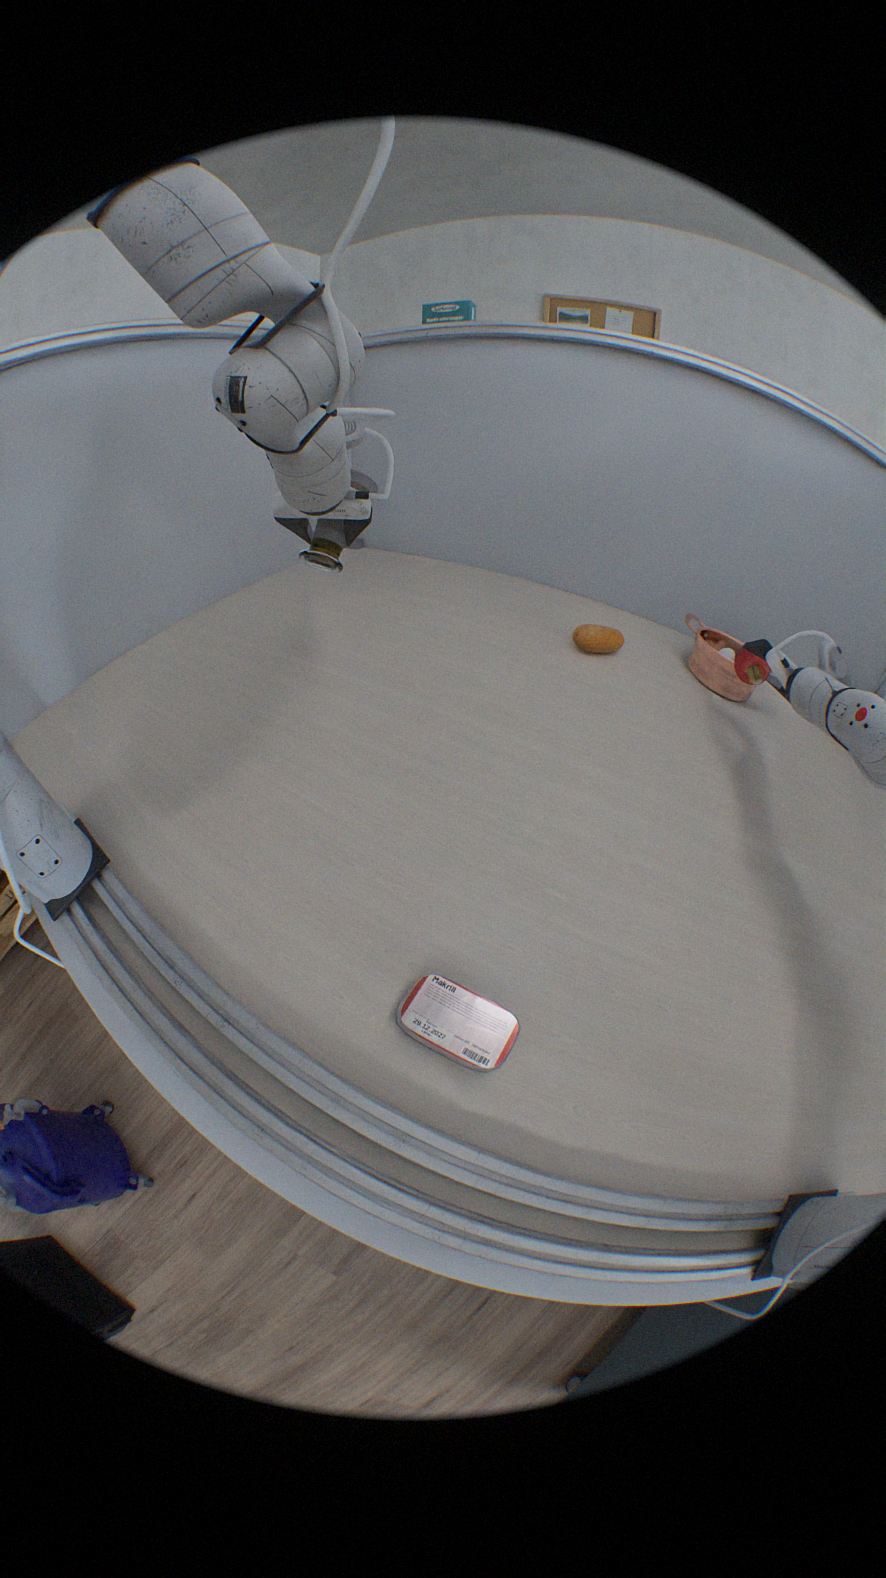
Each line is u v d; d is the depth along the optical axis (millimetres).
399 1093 242
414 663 671
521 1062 259
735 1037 241
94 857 334
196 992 264
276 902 360
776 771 514
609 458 689
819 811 446
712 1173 145
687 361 382
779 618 679
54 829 276
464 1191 179
